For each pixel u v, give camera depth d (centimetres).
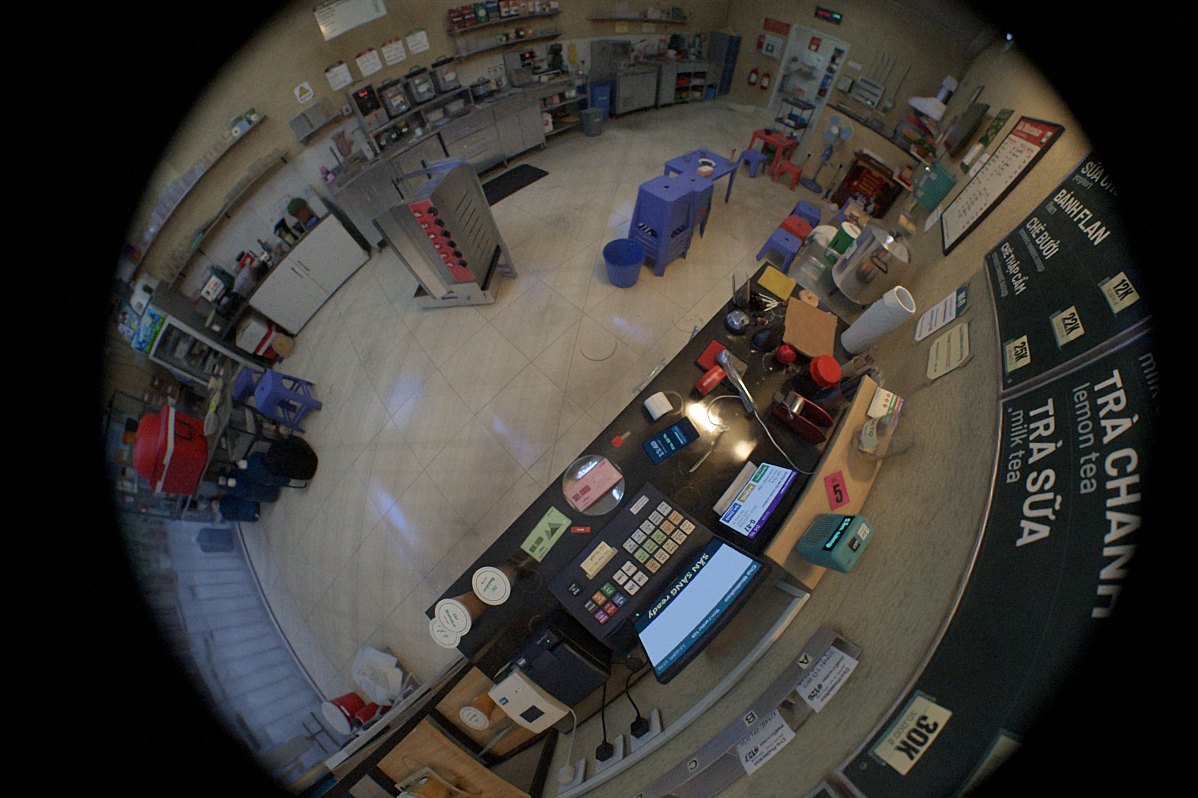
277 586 109.4
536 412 172.2
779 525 71.0
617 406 174.9
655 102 336.2
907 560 27.2
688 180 173.6
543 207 238.3
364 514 143.4
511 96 195.0
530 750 46.6
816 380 75.8
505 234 224.8
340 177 154.8
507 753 47.3
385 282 208.5
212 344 102.0
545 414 171.9
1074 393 10.0
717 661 43.8
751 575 39.5
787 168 251.3
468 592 57.1
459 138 196.3
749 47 298.8
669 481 74.4
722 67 325.3
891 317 66.8
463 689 57.0
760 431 79.4
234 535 113.6
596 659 50.1
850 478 47.8
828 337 90.9
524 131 241.0
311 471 143.4
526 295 201.1
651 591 57.8
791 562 42.7
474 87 181.0
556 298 200.3
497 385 177.2
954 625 13.2
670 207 154.2
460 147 205.3
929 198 86.3
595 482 71.4
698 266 214.8
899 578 26.3
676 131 313.5
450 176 116.3
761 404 82.2
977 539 17.2
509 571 59.1
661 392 77.6
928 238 83.5
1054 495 9.6
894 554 30.4
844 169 245.1
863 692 16.9
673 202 151.4
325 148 127.0
